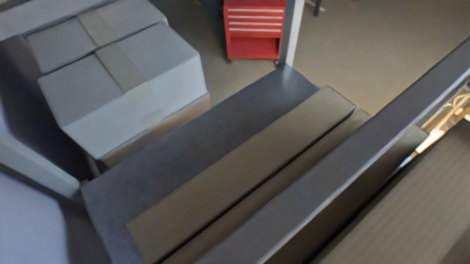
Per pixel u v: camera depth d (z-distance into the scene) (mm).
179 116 638
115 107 493
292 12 537
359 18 3113
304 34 2971
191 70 560
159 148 520
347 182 140
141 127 577
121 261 407
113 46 563
